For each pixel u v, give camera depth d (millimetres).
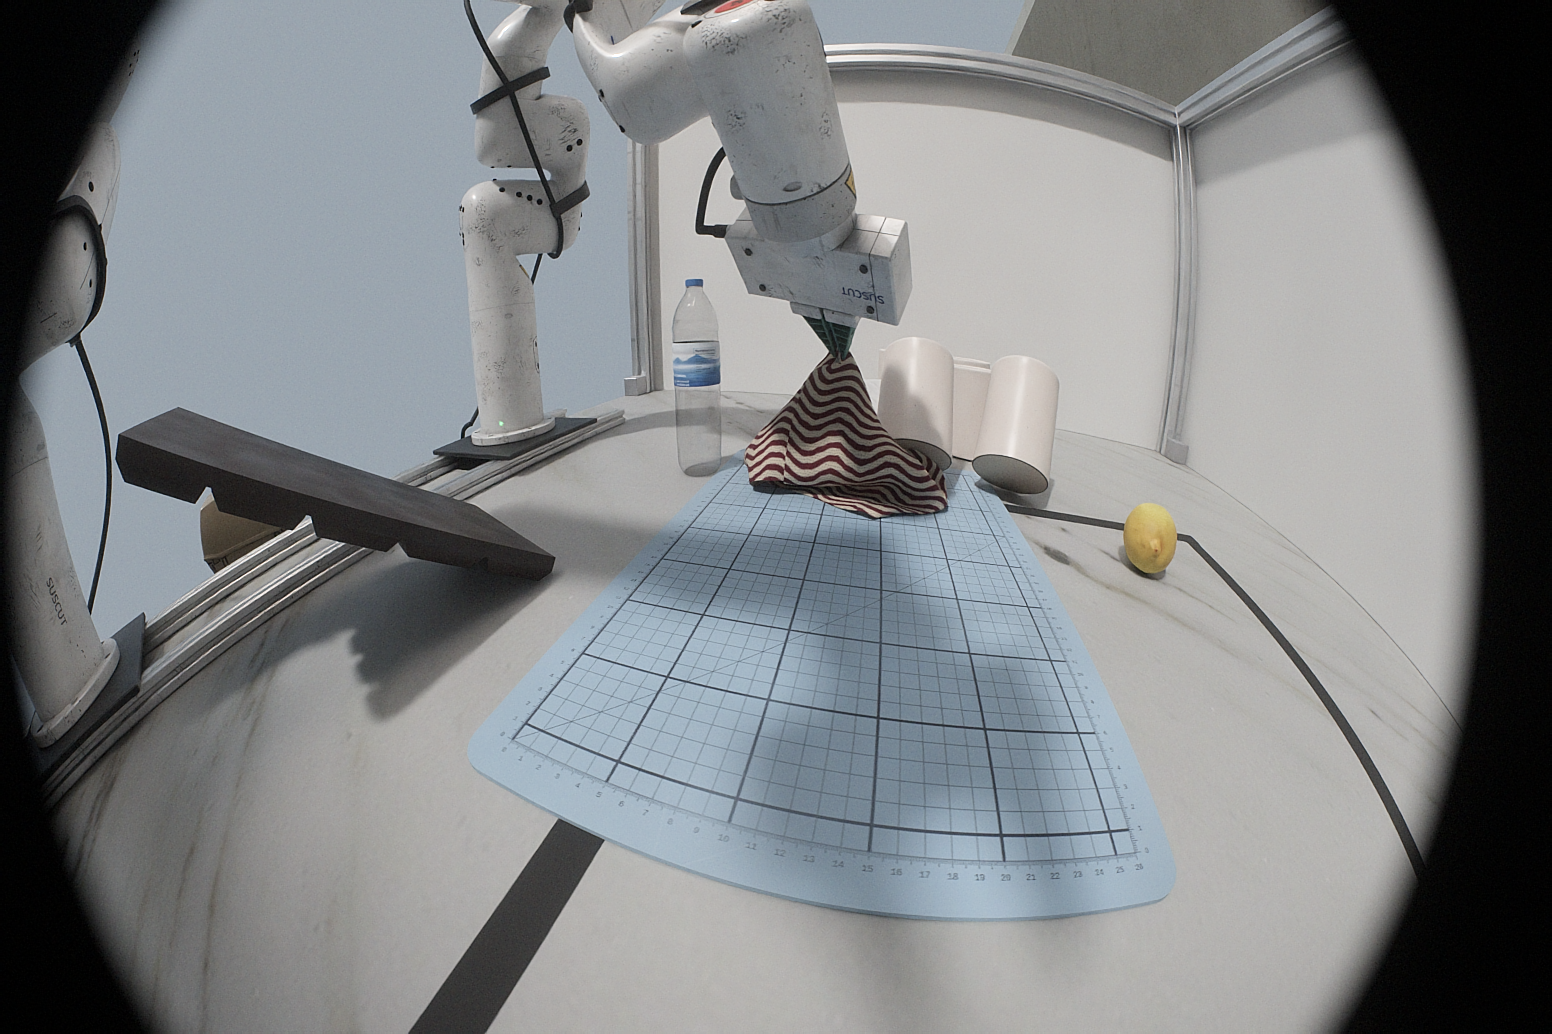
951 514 367
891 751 162
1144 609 228
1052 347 703
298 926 67
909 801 141
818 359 881
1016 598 250
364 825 113
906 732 170
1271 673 142
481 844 122
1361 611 139
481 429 534
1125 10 553
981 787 141
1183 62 422
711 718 182
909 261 276
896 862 121
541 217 468
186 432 97
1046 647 207
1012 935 92
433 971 78
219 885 57
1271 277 282
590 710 183
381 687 181
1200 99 298
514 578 286
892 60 579
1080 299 648
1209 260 439
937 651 214
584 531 352
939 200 688
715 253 871
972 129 610
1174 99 526
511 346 494
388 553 315
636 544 331
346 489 184
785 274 311
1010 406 372
